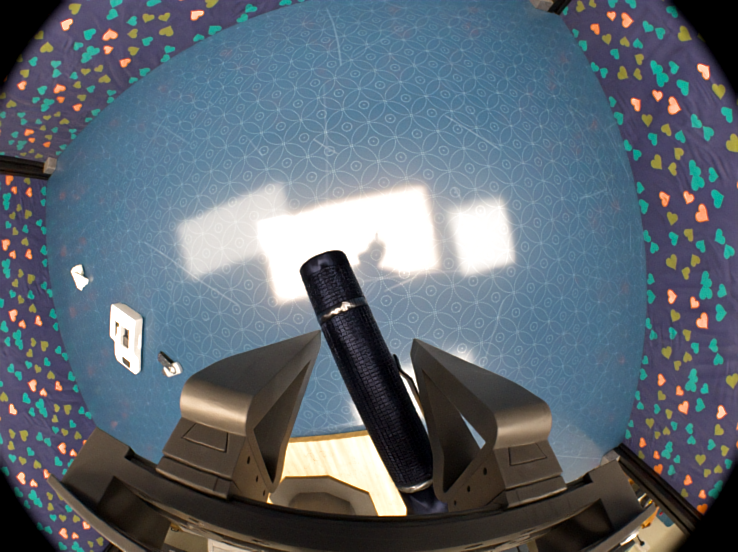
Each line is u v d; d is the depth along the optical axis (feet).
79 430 1.191
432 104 1.110
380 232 1.184
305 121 1.134
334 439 1.245
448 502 0.224
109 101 1.084
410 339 1.232
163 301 1.247
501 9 0.996
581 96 1.053
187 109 1.127
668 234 0.901
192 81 1.104
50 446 0.768
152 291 1.244
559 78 1.048
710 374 0.537
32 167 0.902
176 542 3.923
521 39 1.026
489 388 0.237
